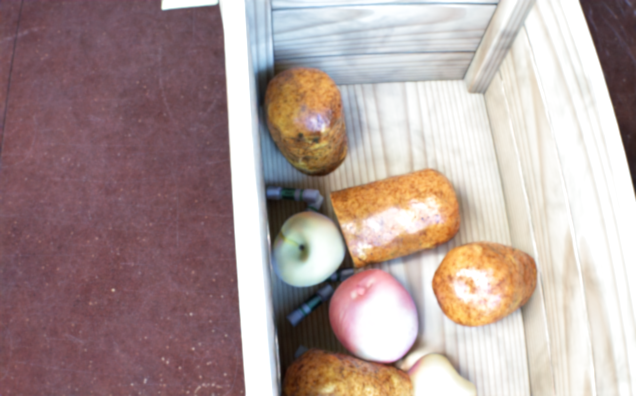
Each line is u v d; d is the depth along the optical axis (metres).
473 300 0.518
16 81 1.287
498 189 0.666
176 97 1.266
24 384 1.129
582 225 0.479
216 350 1.143
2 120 1.265
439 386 0.556
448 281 0.532
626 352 0.412
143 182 1.223
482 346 0.625
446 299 0.534
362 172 0.672
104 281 1.176
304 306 0.626
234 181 0.419
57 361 1.140
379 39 0.611
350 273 0.632
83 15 1.325
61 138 1.250
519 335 0.627
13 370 1.136
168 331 1.152
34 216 1.210
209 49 1.293
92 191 1.220
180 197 1.214
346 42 0.613
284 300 0.640
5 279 1.180
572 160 0.486
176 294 1.169
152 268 1.181
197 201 1.211
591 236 0.464
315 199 0.639
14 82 1.287
